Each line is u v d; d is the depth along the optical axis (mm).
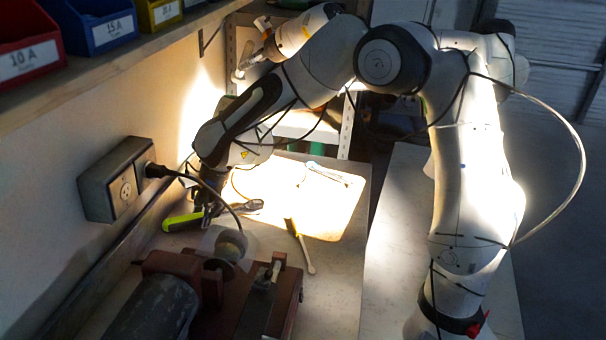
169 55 1017
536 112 4362
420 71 613
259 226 1093
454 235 634
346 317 862
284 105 762
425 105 672
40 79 392
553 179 3274
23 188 625
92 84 429
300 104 769
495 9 3887
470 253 625
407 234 1205
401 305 977
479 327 792
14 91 364
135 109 902
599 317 2094
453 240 634
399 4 4070
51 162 675
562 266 2404
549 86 4205
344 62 706
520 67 1048
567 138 3980
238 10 1331
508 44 983
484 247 627
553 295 2201
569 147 3809
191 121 1212
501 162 661
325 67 714
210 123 825
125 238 902
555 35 3956
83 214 778
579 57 4017
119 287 884
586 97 4171
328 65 711
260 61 1133
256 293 757
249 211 1092
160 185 1077
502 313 979
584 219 2831
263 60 1129
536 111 4353
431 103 655
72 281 776
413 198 1368
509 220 686
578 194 3107
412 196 1378
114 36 491
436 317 760
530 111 4368
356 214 1170
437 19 4079
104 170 766
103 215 774
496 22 982
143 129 949
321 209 1173
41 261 687
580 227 2747
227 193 1205
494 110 643
